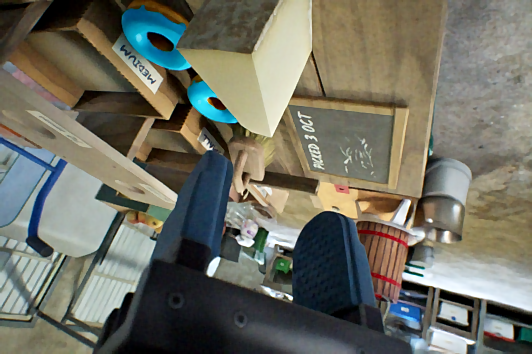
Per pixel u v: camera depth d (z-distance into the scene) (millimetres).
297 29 301
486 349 4346
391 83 379
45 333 3764
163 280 79
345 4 308
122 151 553
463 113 1502
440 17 289
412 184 582
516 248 2671
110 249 4457
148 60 479
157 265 80
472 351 4697
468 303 5135
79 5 406
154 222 1243
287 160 666
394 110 409
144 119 572
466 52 1216
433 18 292
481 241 2781
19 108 432
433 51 322
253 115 300
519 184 1857
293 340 89
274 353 84
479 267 3423
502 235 2537
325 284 138
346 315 124
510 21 1063
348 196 2099
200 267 92
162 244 116
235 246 5187
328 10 320
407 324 5308
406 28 309
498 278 3546
